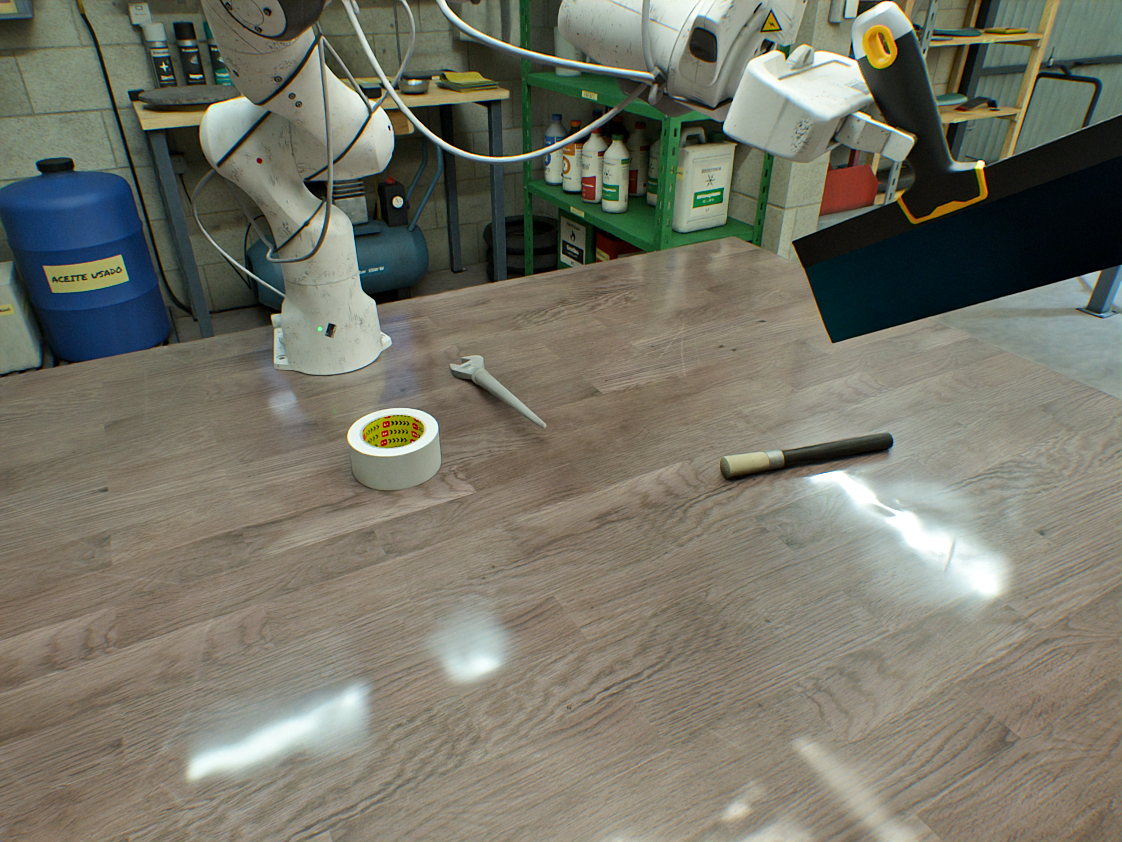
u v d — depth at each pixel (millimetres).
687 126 2565
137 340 2596
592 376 1150
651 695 651
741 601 746
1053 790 576
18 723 628
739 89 530
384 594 755
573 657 687
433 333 1283
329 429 1021
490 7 2640
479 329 1296
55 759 600
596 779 585
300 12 707
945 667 677
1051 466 944
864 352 1218
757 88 515
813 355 1209
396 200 2852
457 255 3451
